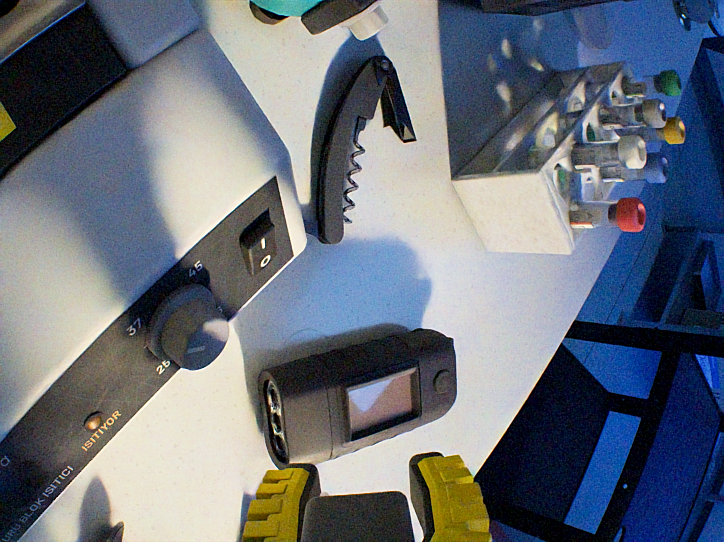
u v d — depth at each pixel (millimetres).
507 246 359
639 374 2441
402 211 334
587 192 455
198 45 164
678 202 2654
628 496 1070
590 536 1081
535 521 1211
